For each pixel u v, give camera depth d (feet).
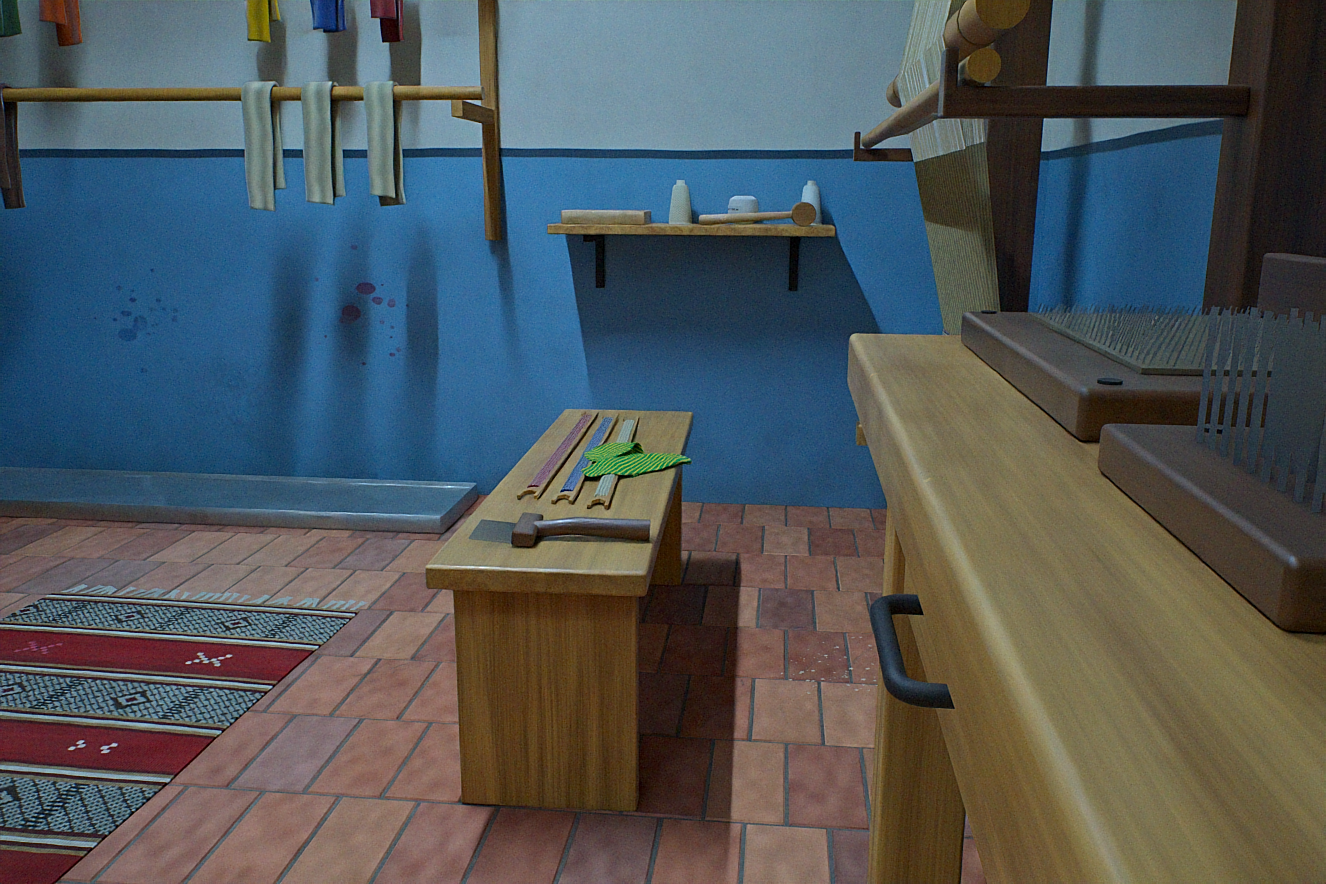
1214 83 5.767
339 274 10.263
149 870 4.696
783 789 5.367
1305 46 3.301
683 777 5.471
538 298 10.105
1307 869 0.518
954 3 6.097
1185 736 0.646
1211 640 0.786
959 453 1.355
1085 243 8.145
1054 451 1.368
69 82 10.140
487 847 4.873
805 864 4.764
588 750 5.099
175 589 7.970
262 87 8.894
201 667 6.670
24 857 4.757
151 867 4.716
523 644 5.007
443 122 9.844
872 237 9.655
